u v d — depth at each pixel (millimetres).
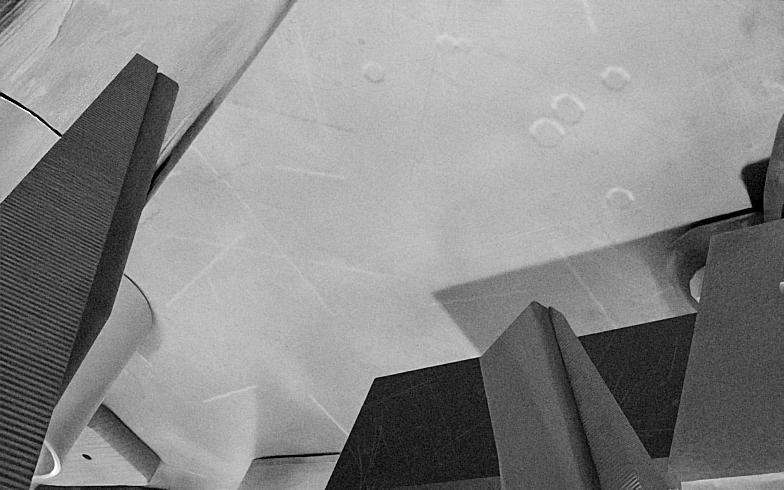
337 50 405
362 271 516
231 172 482
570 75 384
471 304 513
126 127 58
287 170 470
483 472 376
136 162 60
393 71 406
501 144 421
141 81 66
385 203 470
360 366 589
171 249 547
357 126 435
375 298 532
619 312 487
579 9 360
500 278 491
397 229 483
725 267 347
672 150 399
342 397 624
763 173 396
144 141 62
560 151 415
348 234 496
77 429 551
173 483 804
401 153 441
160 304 595
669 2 348
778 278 328
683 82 372
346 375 602
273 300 559
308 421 660
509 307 507
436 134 427
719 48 357
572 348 84
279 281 543
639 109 388
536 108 401
